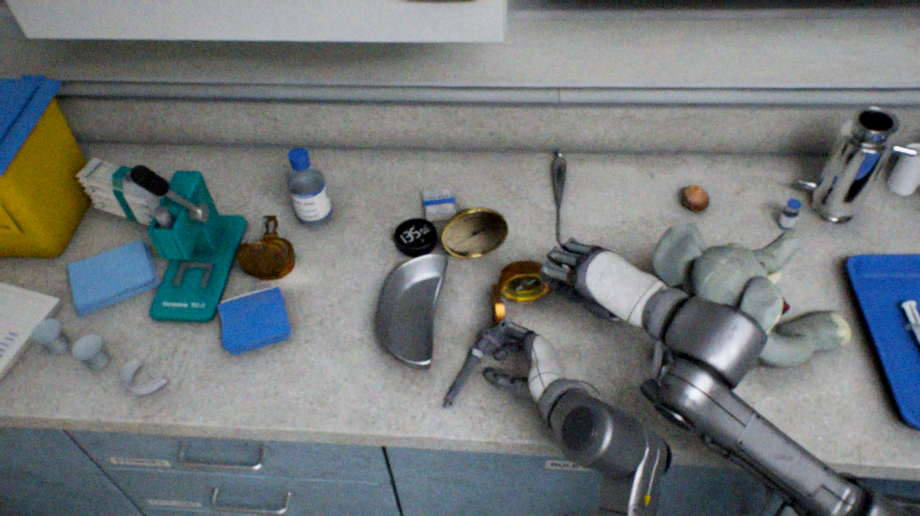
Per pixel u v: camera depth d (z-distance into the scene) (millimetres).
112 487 1356
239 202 1364
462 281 1221
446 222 1305
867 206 1271
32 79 1253
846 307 1147
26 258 1308
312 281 1239
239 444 1173
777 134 1327
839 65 1183
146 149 1469
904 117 1277
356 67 1266
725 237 1247
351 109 1369
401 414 1076
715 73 1213
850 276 1141
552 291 1198
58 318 1222
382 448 1149
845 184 1179
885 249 1212
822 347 1082
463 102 1343
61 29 950
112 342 1186
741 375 838
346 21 902
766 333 933
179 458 1170
